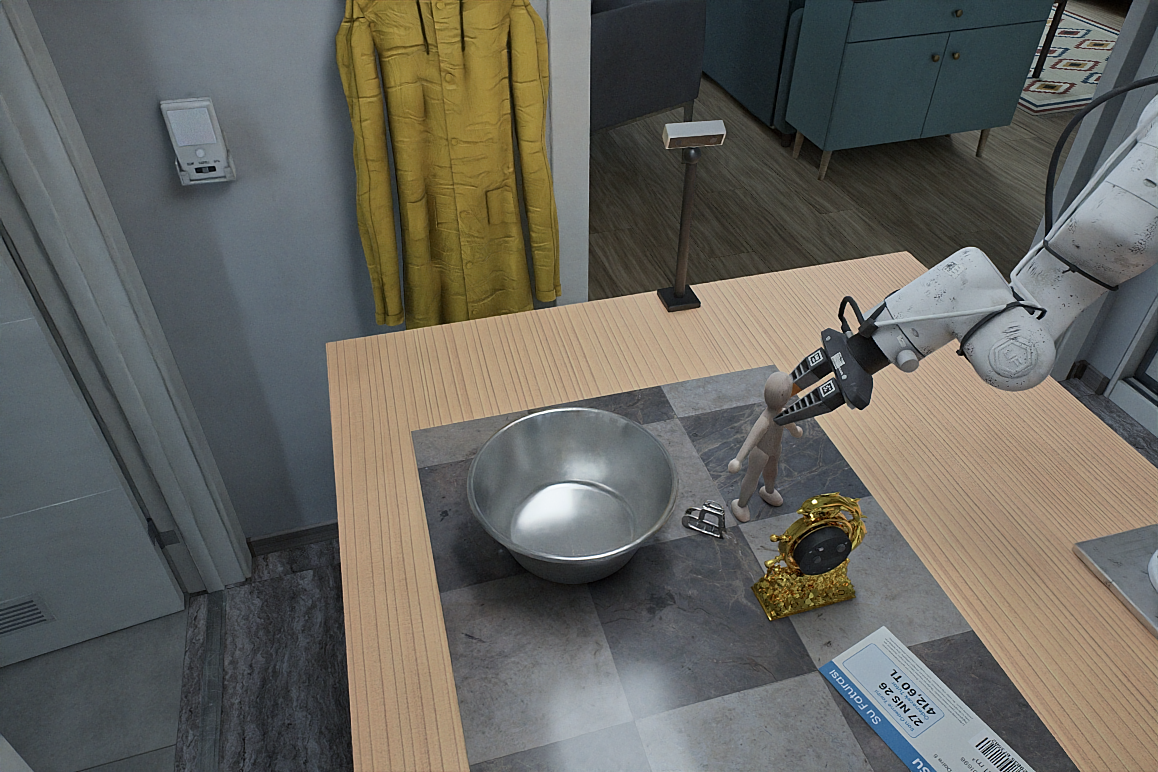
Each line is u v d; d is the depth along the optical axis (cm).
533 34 136.5
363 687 87.7
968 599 96.6
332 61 138.8
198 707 172.5
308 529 202.1
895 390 125.5
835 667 89.3
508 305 167.9
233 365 169.0
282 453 186.6
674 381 127.0
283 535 200.9
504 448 103.8
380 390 125.1
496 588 97.1
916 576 98.7
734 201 345.3
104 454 158.0
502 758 81.7
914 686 87.5
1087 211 79.3
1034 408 122.5
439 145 142.1
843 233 324.8
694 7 327.4
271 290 161.2
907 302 86.3
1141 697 87.6
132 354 152.4
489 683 87.8
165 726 169.4
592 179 360.8
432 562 100.3
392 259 152.7
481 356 131.6
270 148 144.6
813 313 141.1
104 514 166.0
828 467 112.5
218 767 163.0
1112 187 77.8
